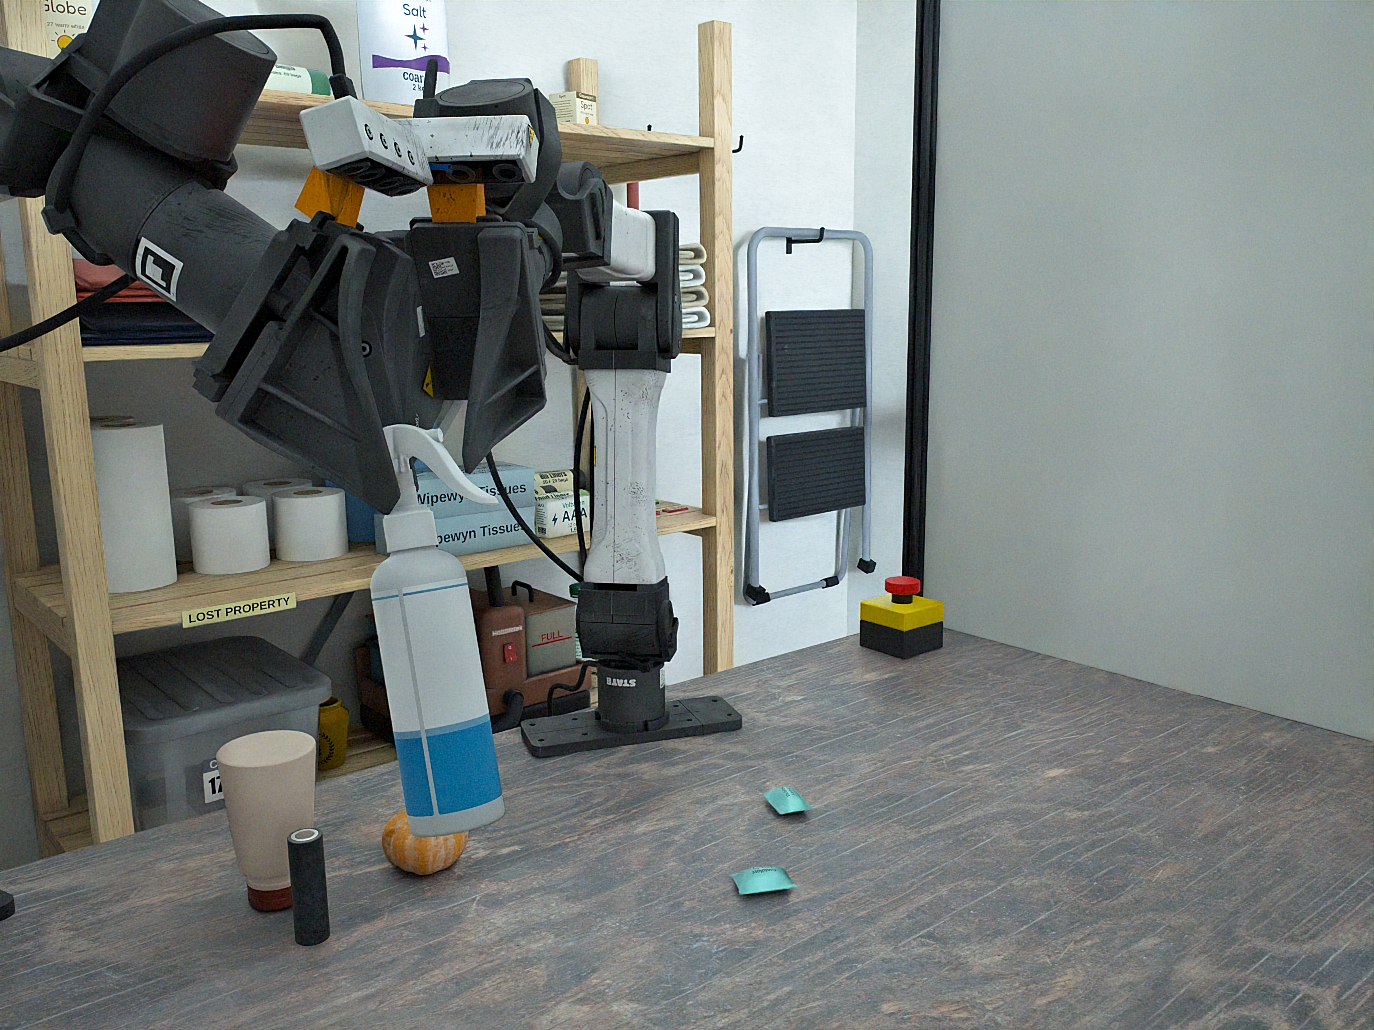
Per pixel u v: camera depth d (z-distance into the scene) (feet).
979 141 4.149
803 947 2.331
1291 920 2.413
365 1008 2.145
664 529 6.567
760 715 3.624
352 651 7.003
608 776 3.174
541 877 2.623
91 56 1.661
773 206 8.790
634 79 7.789
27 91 1.586
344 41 6.463
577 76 7.282
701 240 6.600
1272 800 2.982
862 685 3.894
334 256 1.617
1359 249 3.223
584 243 2.399
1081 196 3.864
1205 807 2.946
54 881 2.628
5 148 1.648
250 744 2.483
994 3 4.029
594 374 3.244
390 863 2.696
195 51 1.590
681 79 8.049
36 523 5.778
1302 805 2.951
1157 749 3.323
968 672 4.016
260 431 1.690
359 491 1.728
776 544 9.321
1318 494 3.392
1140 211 3.709
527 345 2.024
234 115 1.675
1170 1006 2.126
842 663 4.129
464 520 5.834
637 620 3.267
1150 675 3.889
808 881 2.593
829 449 9.030
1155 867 2.641
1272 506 3.501
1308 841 2.758
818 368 8.832
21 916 2.479
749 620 9.236
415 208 6.879
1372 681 3.341
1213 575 3.673
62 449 4.475
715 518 6.817
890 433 9.387
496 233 1.901
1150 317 3.728
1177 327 3.662
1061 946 2.325
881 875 2.617
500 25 7.081
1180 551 3.750
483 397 1.926
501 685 6.621
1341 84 3.206
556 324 6.172
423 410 1.990
